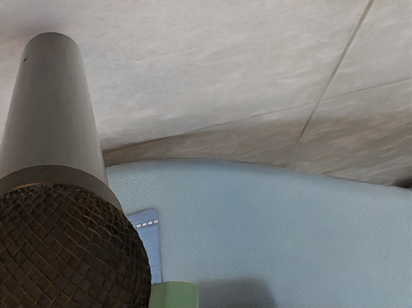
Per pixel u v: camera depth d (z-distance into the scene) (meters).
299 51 0.437
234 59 0.422
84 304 0.175
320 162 0.861
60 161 0.214
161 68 0.406
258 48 0.413
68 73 0.272
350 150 0.831
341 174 1.007
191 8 0.336
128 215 0.511
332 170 0.949
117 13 0.321
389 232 0.509
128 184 0.515
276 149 0.716
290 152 0.750
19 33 0.316
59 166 0.206
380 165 1.018
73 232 0.178
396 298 0.500
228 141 0.628
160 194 0.514
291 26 0.392
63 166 0.207
